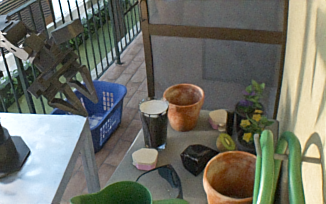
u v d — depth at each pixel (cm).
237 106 84.6
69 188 197.9
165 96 94.3
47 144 105.5
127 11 327.4
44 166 96.3
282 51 104.6
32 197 85.9
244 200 51.7
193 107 85.7
